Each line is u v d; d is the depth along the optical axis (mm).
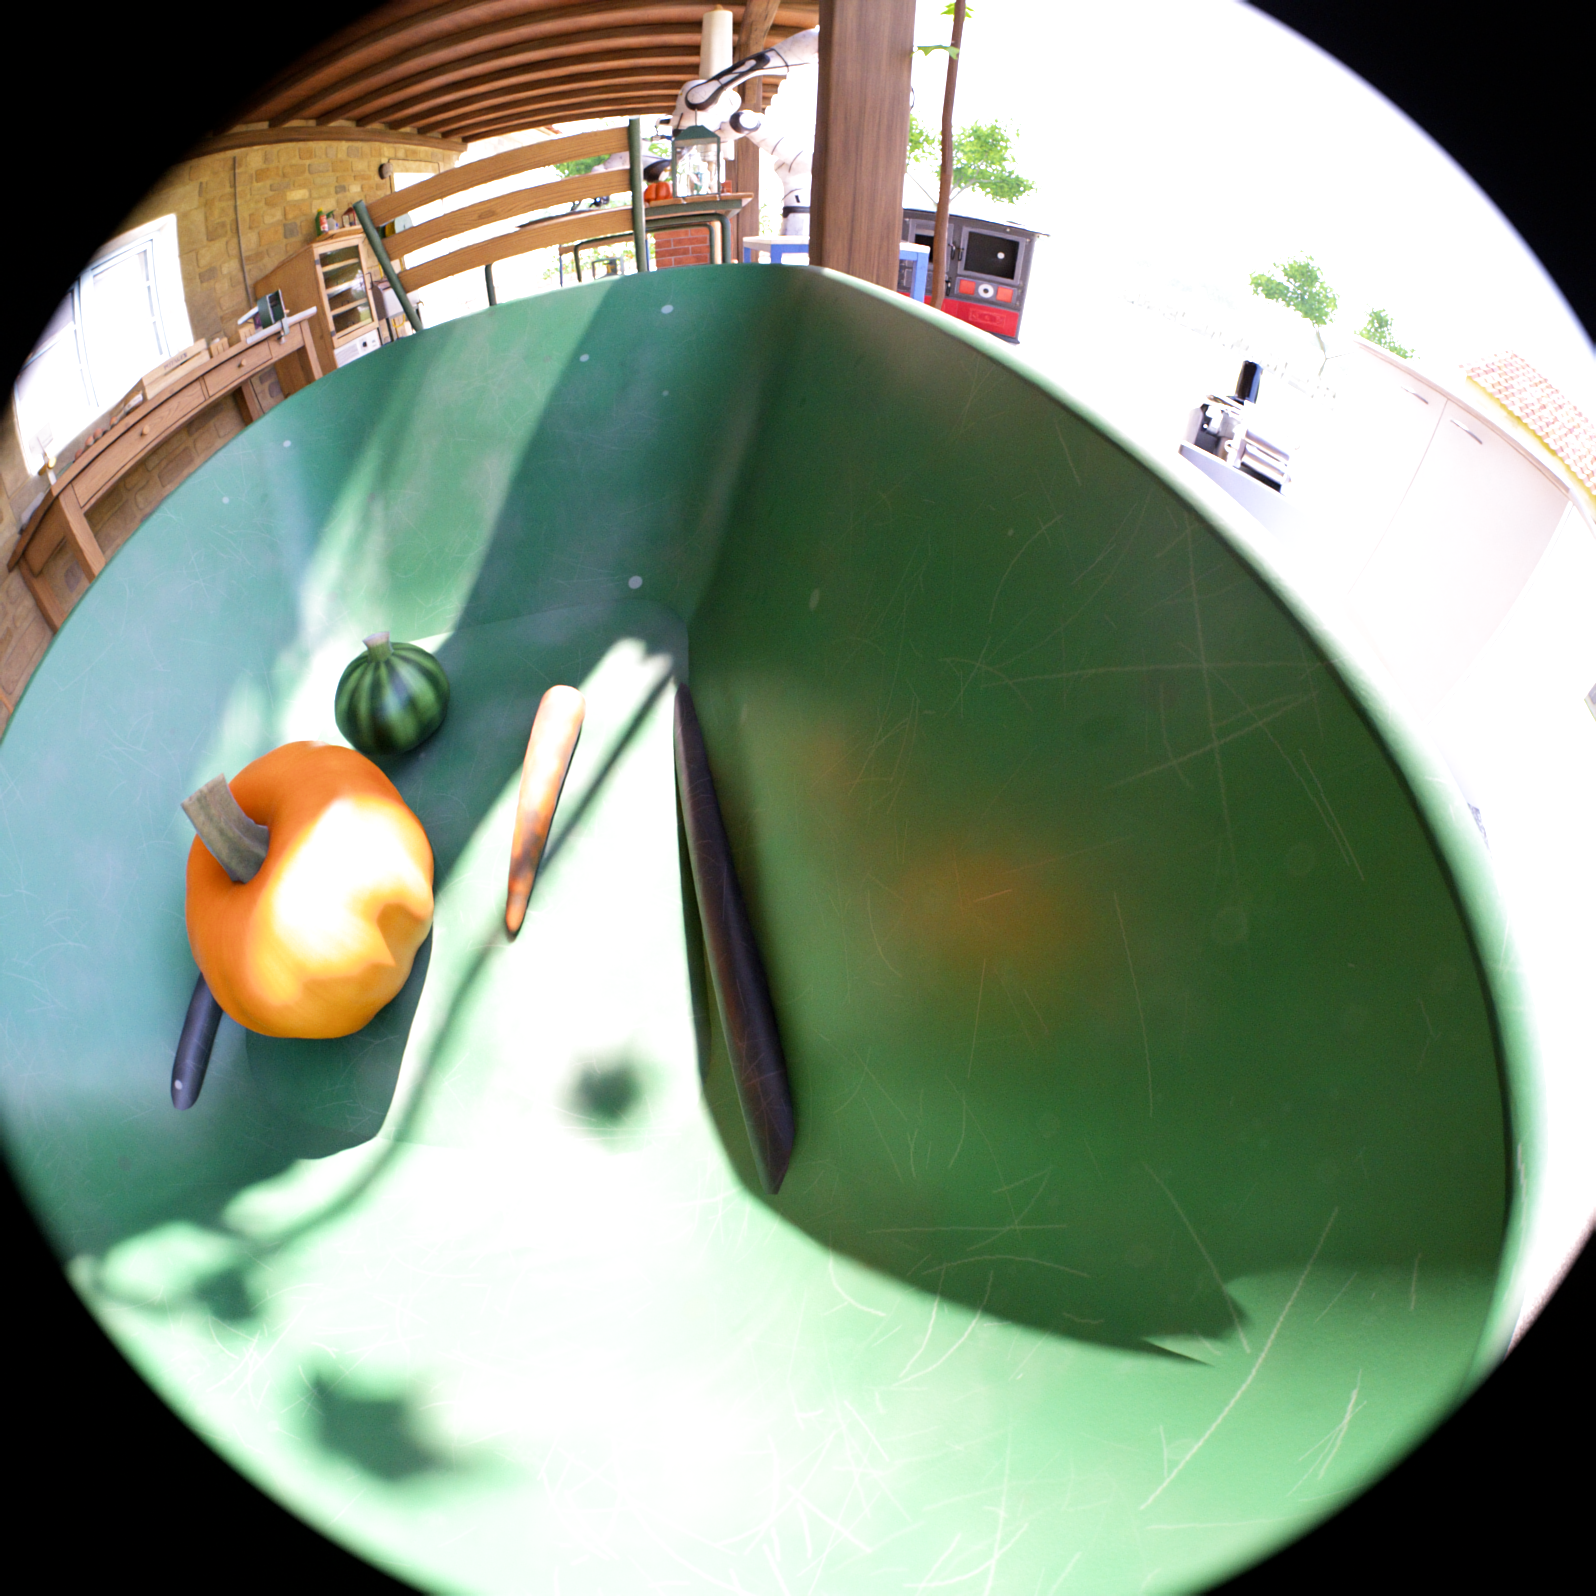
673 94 2016
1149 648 89
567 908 280
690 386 408
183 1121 126
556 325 381
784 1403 83
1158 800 86
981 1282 89
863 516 199
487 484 401
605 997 255
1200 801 78
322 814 187
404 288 452
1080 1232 77
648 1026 248
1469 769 699
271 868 164
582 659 385
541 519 415
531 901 281
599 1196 189
